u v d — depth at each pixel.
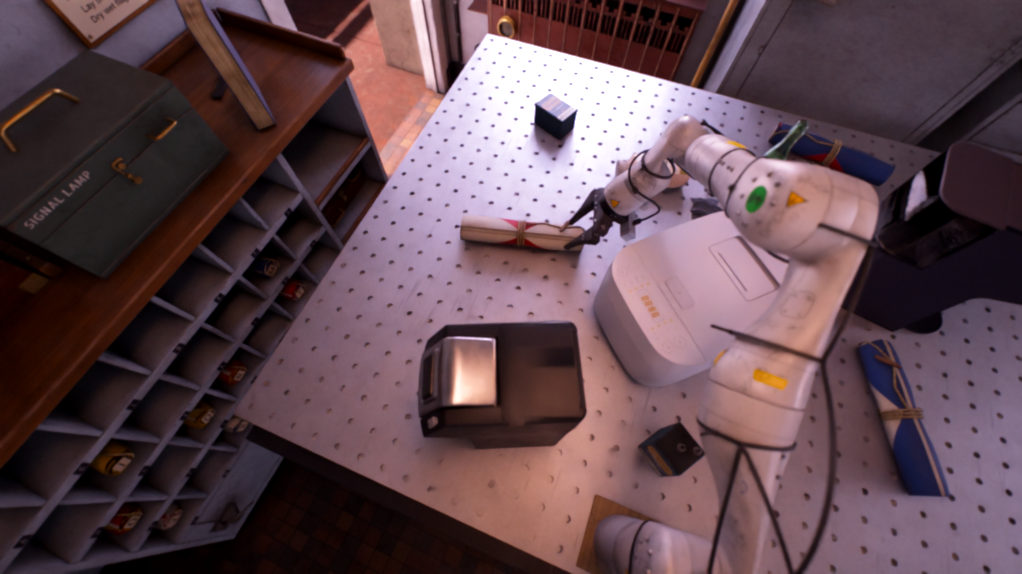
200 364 0.988
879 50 1.078
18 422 0.631
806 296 0.416
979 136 1.215
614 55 1.727
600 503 0.743
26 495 0.716
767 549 0.722
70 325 0.700
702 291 0.720
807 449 0.794
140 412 0.940
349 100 1.098
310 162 1.182
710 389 0.441
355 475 0.772
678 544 0.444
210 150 0.825
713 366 0.450
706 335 0.688
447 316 0.908
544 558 0.714
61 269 0.740
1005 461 0.786
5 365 0.669
